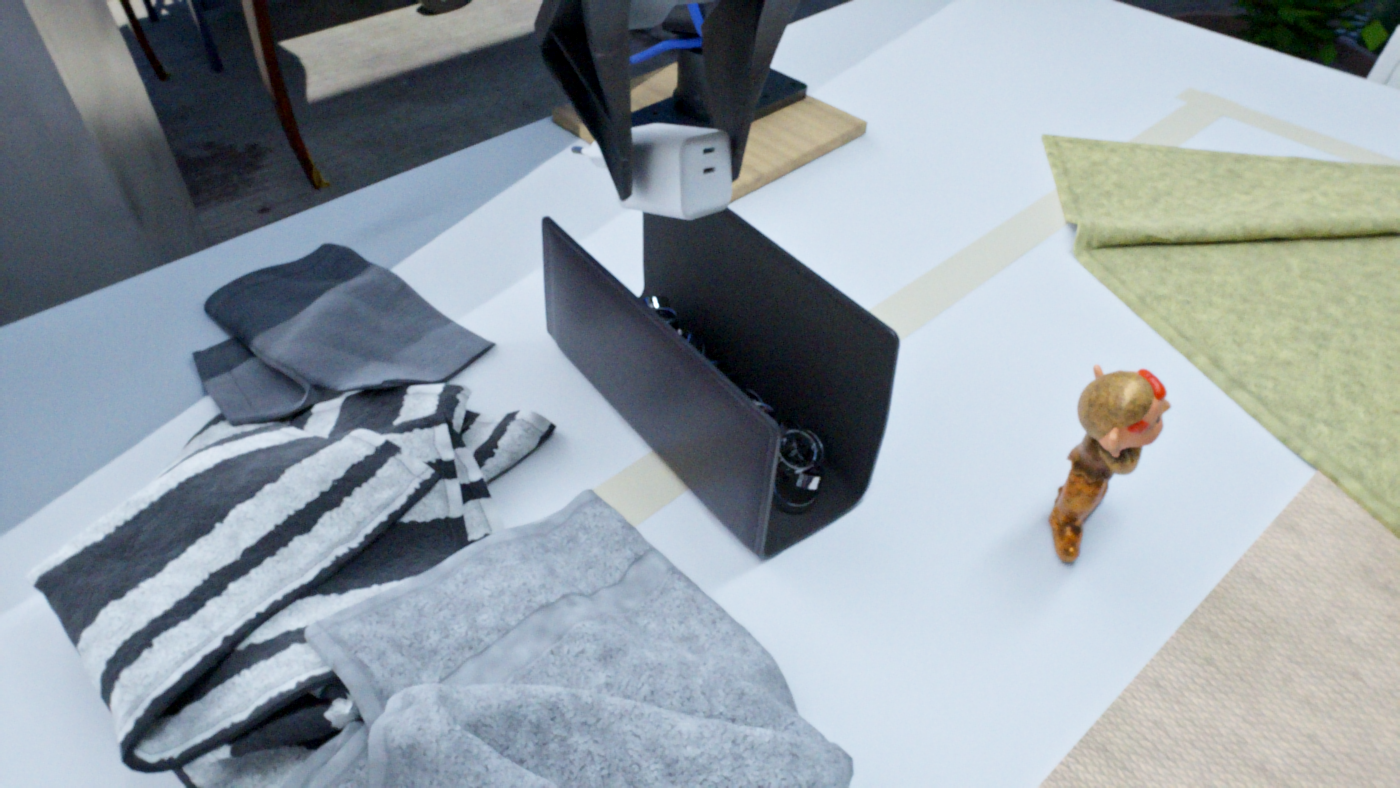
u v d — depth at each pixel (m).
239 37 2.648
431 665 0.379
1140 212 0.732
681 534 0.487
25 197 1.131
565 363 0.581
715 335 0.562
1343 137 0.851
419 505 0.461
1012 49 0.970
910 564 0.478
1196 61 0.966
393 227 0.684
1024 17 1.038
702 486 0.485
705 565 0.473
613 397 0.536
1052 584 0.472
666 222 0.553
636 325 0.476
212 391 0.532
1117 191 0.755
